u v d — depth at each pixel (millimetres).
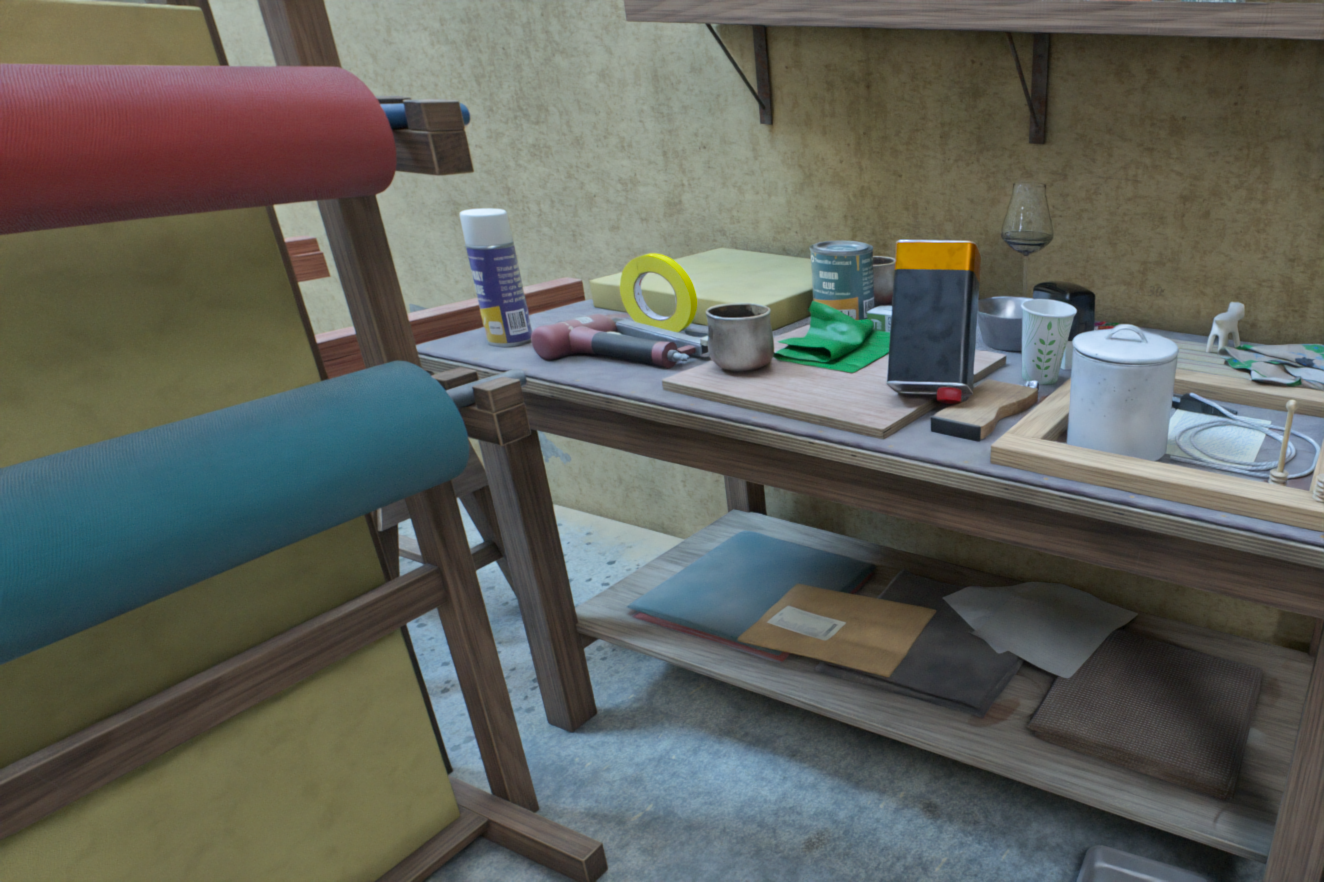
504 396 1087
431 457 994
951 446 1087
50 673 916
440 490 1229
